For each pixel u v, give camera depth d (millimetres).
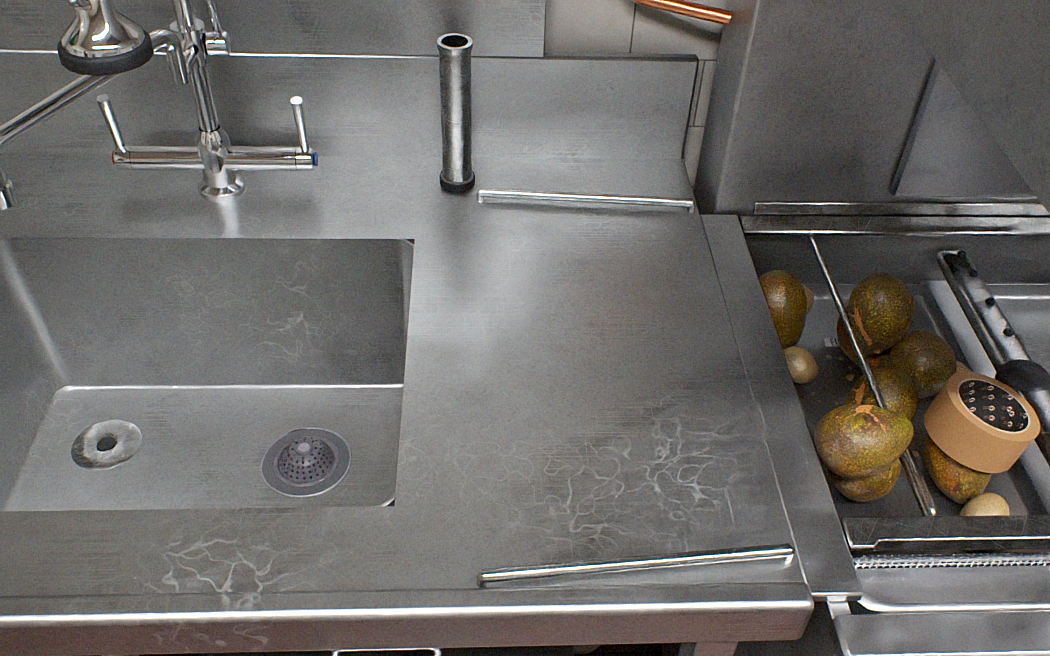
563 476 916
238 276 1202
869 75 1121
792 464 938
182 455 1233
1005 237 1269
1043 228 1245
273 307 1237
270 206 1214
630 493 904
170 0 1145
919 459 1081
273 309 1239
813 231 1222
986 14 587
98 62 819
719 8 1160
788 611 810
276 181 1255
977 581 971
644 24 1233
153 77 1214
